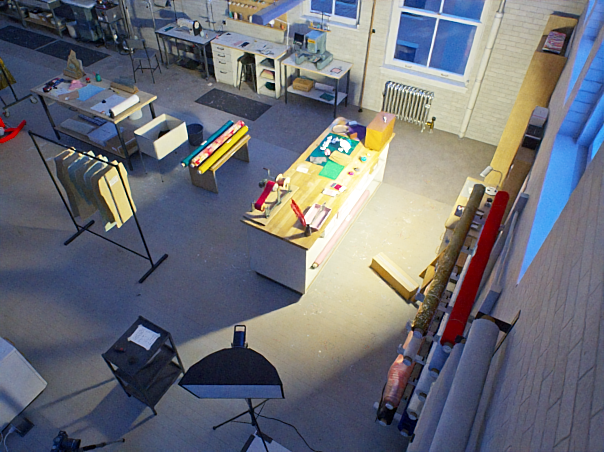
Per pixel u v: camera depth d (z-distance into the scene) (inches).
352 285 196.18
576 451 26.64
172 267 203.31
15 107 306.63
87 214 190.74
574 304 39.27
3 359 138.55
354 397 159.81
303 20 288.24
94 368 167.44
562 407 31.95
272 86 314.64
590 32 150.27
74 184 172.41
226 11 314.75
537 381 40.86
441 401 64.18
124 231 219.82
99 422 152.97
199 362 99.69
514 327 62.85
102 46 380.43
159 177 250.59
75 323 181.64
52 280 197.61
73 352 172.18
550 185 94.63
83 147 271.71
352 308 187.46
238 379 95.45
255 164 259.44
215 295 192.11
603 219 40.92
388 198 238.10
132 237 216.88
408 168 257.10
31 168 256.54
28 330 179.10
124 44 364.92
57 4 380.18
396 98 283.78
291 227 171.37
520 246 92.53
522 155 146.06
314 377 165.29
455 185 246.14
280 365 168.74
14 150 269.52
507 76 245.19
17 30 407.27
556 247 56.63
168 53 369.71
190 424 152.74
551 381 36.86
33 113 300.75
